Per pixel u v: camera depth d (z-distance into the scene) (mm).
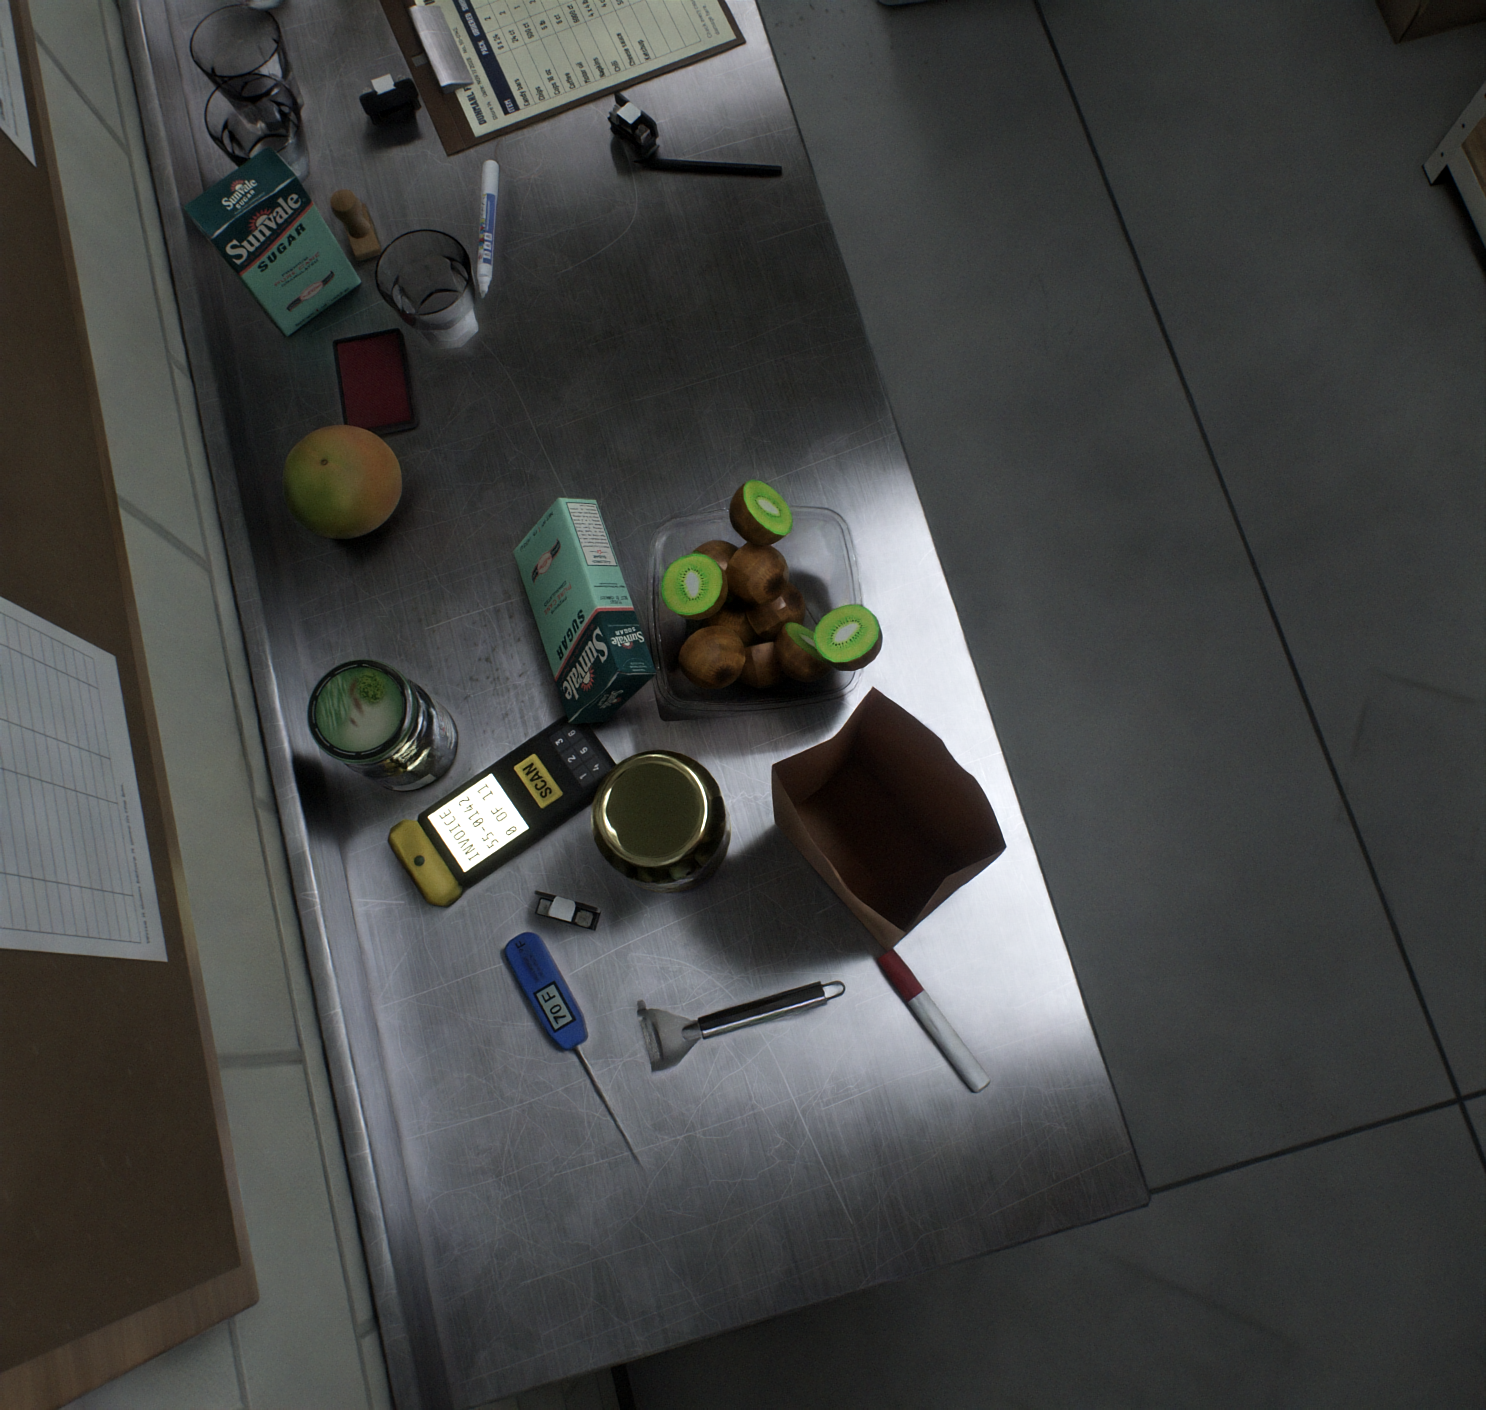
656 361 1306
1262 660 2153
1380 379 2264
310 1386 895
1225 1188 1967
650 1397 1912
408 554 1263
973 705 1221
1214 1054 2011
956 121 2391
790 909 1181
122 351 1079
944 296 2311
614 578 1168
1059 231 2337
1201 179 2357
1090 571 2191
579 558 1157
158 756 883
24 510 789
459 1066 1153
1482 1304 1925
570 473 1280
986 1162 1129
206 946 925
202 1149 787
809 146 2383
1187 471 2230
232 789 1052
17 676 726
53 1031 666
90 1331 627
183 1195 750
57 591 802
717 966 1170
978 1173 1127
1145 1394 1904
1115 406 2259
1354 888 2066
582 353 1309
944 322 2299
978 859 1042
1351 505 2212
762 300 1319
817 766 1038
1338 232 2329
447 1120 1143
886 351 2288
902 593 1247
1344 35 2422
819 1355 1922
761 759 1212
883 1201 1123
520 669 1235
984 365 2280
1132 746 2123
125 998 747
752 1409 1907
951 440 2249
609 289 1325
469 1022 1162
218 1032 906
